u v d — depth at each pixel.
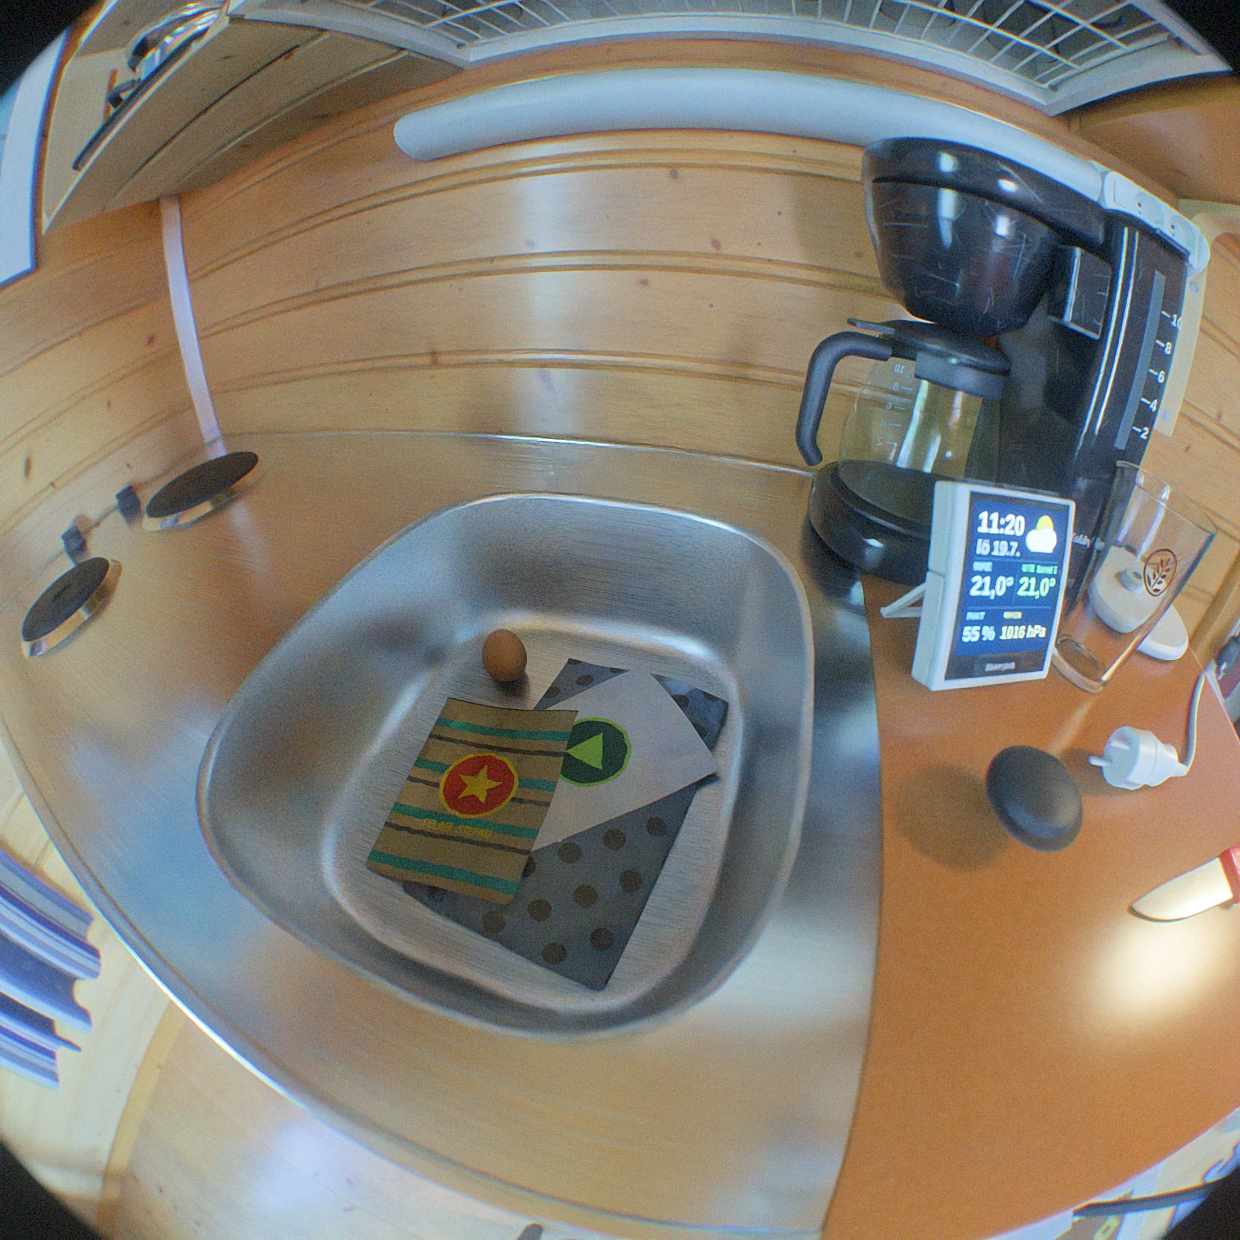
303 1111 0.522
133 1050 0.411
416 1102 0.113
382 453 0.547
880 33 0.174
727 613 0.454
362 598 0.371
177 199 0.385
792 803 0.224
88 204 0.182
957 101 0.212
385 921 0.291
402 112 0.326
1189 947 0.110
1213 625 0.386
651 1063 0.133
